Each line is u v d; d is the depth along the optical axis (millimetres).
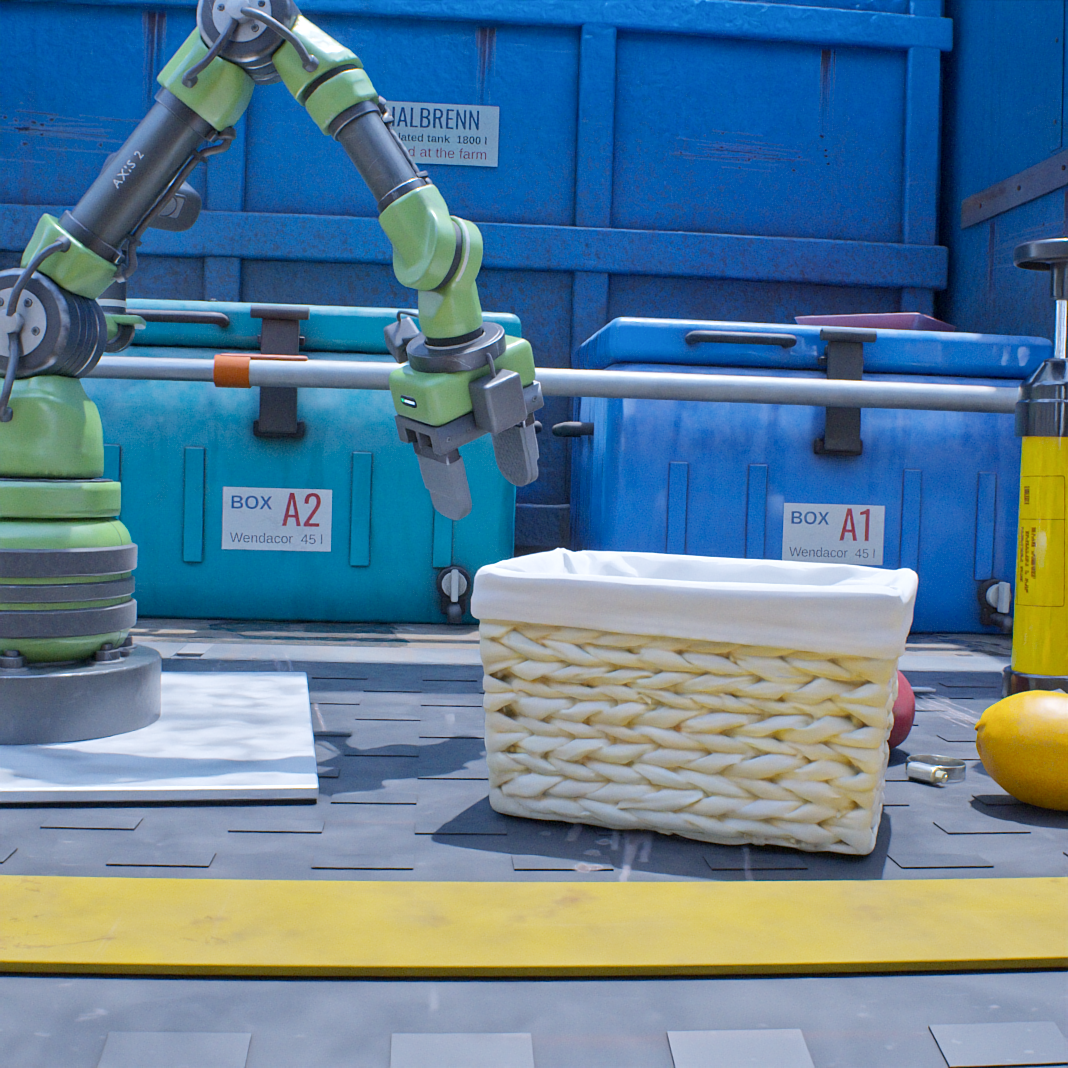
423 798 757
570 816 699
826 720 650
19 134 2011
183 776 742
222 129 864
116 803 720
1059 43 1773
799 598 644
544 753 701
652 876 625
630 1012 468
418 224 839
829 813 652
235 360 1440
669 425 1559
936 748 933
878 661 637
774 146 2116
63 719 814
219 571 1524
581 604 680
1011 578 1605
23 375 843
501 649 702
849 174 2129
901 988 492
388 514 1542
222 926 521
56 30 2009
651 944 517
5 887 555
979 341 1590
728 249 2091
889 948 518
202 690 1014
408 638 1428
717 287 2118
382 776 806
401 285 2073
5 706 799
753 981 497
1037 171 1831
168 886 566
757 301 2124
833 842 658
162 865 612
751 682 663
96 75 2017
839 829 654
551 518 2085
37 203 2018
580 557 828
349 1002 467
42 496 829
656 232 2081
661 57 2094
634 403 1555
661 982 494
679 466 1559
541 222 2088
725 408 1565
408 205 839
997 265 1976
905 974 507
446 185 2073
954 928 542
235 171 2025
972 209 2060
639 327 1552
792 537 1578
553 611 686
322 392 1528
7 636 815
